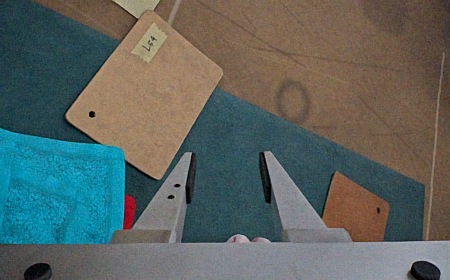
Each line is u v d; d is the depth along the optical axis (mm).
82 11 252
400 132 385
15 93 223
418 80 417
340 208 324
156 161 252
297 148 316
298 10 348
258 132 301
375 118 371
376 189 352
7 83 222
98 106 241
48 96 231
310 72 341
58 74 236
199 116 278
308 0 357
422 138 401
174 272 89
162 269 90
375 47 392
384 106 381
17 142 205
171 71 270
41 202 186
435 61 440
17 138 207
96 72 248
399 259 91
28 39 232
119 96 249
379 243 97
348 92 360
